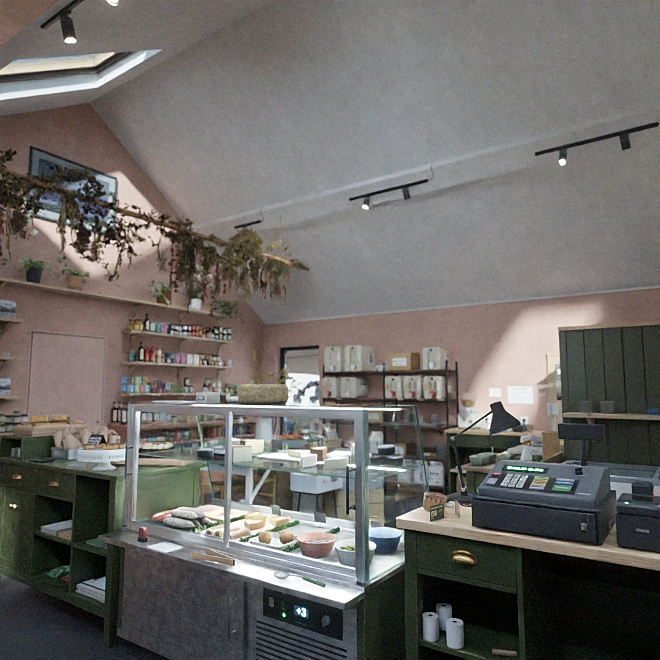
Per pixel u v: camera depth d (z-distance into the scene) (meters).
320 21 4.824
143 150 6.846
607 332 3.715
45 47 3.982
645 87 4.335
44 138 6.049
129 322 6.773
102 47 4.471
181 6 4.113
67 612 3.252
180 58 5.619
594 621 2.043
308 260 7.383
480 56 4.586
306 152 5.990
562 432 2.004
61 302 6.095
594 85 4.453
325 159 5.974
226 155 6.430
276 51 5.190
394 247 6.641
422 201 5.959
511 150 5.046
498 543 1.745
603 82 4.413
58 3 3.007
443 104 5.023
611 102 4.509
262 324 8.955
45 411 5.869
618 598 2.005
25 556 3.372
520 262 6.144
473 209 5.808
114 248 6.708
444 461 6.560
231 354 8.305
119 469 3.092
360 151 5.736
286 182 6.432
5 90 5.049
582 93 4.533
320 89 5.339
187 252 5.298
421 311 7.332
